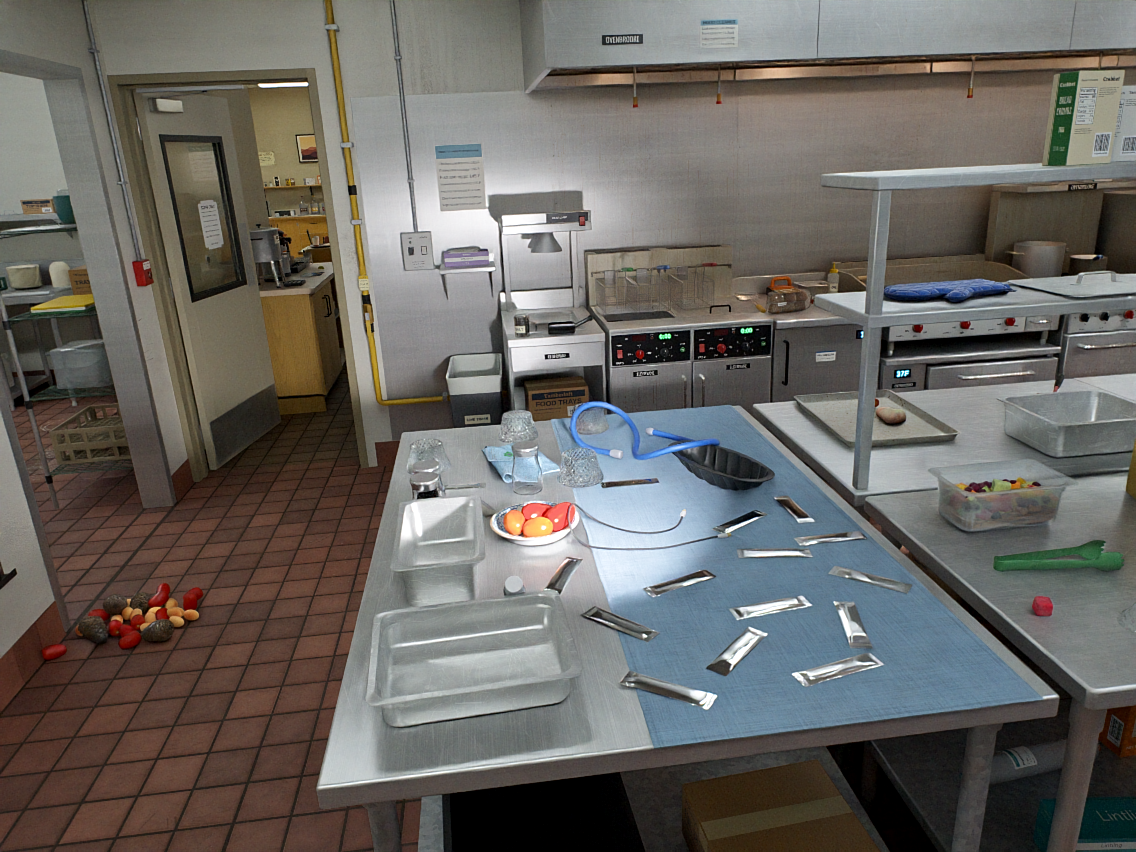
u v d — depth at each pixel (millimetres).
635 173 4474
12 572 2553
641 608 1507
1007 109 4618
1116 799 1707
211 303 4832
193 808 2297
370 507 4255
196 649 3062
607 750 1155
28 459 5227
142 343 4171
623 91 4332
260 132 13900
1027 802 1851
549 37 3070
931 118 4580
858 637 1380
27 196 6539
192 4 3963
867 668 1300
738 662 1331
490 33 4167
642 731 1189
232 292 5077
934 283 2037
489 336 4661
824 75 4269
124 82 4022
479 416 4173
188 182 5048
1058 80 1851
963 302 1930
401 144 4278
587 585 1598
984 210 4790
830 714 1204
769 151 4527
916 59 4326
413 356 4643
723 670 1312
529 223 3793
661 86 4348
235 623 3229
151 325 4304
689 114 4411
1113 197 4627
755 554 1677
